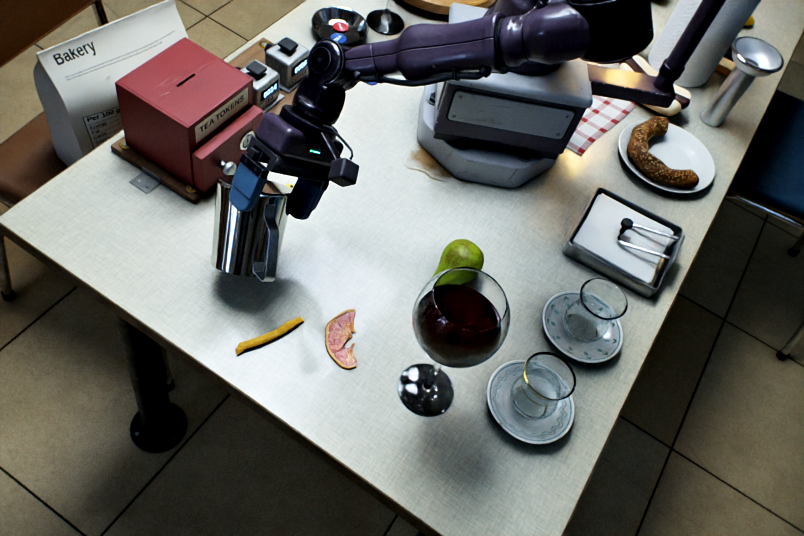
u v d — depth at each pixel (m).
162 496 1.487
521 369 0.927
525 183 1.142
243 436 1.586
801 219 1.639
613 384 0.954
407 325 0.951
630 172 1.197
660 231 1.072
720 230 2.210
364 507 1.542
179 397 1.613
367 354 0.916
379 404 0.879
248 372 0.874
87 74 1.162
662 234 1.069
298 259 0.982
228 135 0.980
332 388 0.881
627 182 1.182
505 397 0.906
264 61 1.182
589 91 1.016
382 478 0.827
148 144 0.995
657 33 1.442
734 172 1.240
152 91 0.940
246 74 0.990
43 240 0.932
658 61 1.352
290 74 1.130
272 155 0.805
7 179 1.291
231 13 2.403
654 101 1.052
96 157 1.024
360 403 0.875
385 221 1.048
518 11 0.958
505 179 1.111
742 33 1.495
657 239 1.088
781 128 1.763
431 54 0.732
